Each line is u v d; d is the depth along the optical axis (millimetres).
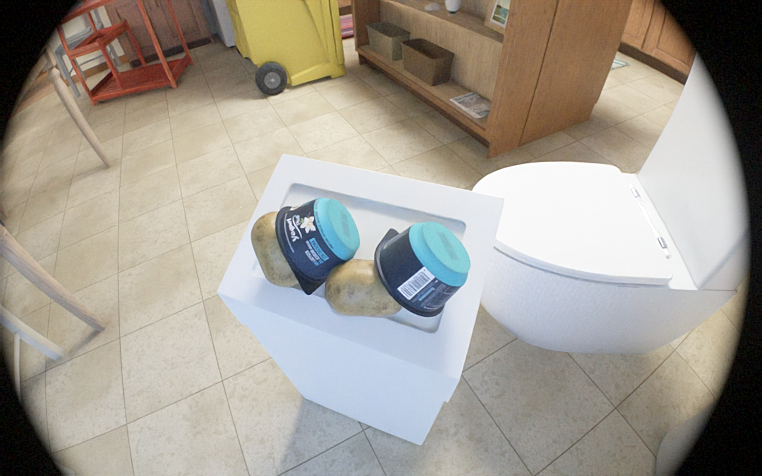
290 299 434
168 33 2613
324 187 486
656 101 1832
